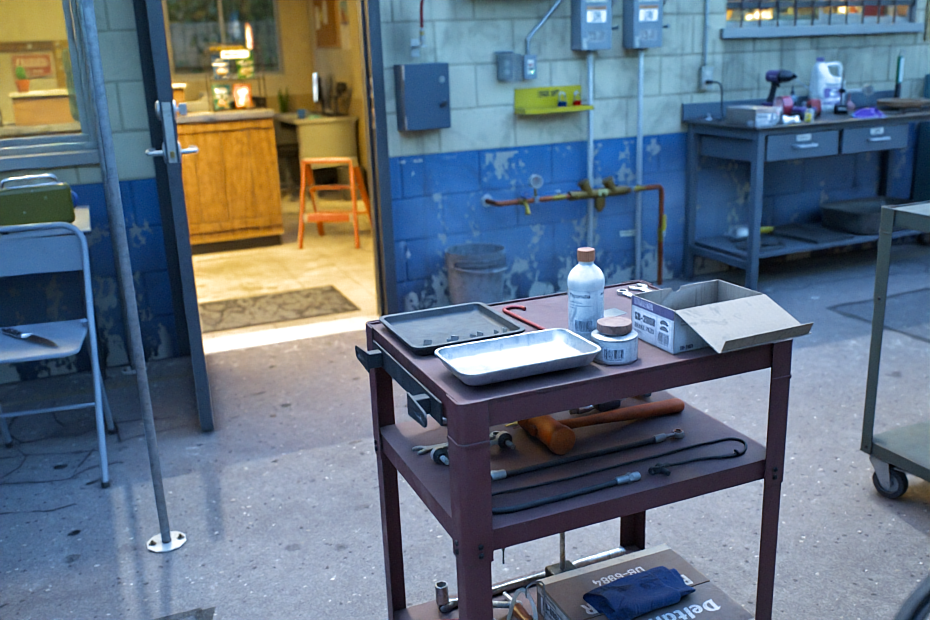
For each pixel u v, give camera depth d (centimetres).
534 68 434.5
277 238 632.9
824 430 302.1
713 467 151.9
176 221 298.4
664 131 476.7
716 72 480.5
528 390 131.5
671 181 486.3
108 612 217.5
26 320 376.1
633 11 440.2
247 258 598.0
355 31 794.2
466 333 159.7
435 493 147.0
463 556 134.3
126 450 308.7
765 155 435.9
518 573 227.3
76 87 368.7
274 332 433.4
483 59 427.2
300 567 233.8
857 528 241.2
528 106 441.9
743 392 337.6
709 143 471.8
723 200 503.1
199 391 315.6
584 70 449.3
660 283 482.8
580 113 454.6
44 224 298.5
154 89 372.5
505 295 463.3
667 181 485.3
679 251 499.8
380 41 404.5
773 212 519.5
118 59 365.6
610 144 465.8
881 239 239.5
